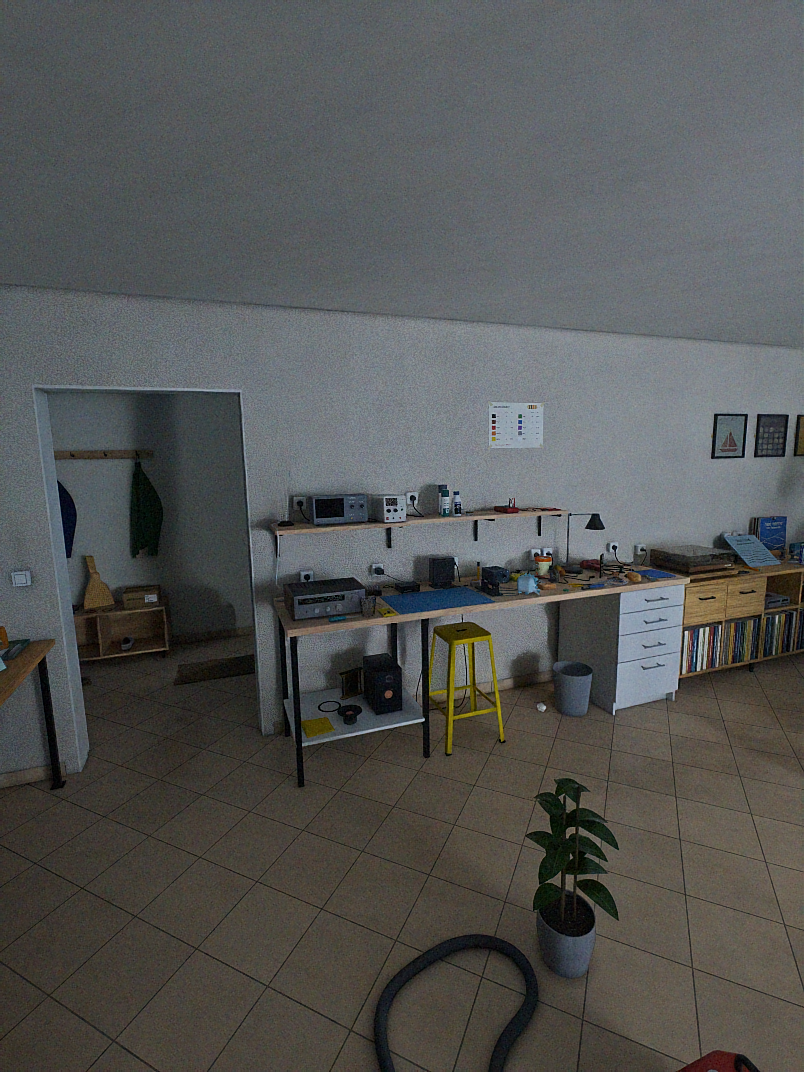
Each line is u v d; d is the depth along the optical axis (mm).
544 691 3616
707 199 1711
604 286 2582
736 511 4227
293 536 3005
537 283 2517
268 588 2996
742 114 1282
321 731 2677
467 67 1109
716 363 3936
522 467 3472
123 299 2555
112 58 1065
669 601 3274
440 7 959
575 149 1415
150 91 1162
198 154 1404
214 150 1387
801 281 2565
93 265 2176
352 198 1658
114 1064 1425
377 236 1946
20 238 1903
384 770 2739
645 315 3144
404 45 1046
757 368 4090
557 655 3792
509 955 1693
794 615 3894
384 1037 1447
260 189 1592
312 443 2969
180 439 4496
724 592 3590
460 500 3109
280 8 955
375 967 1681
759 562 3937
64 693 2704
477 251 2108
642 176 1560
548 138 1363
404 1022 1516
